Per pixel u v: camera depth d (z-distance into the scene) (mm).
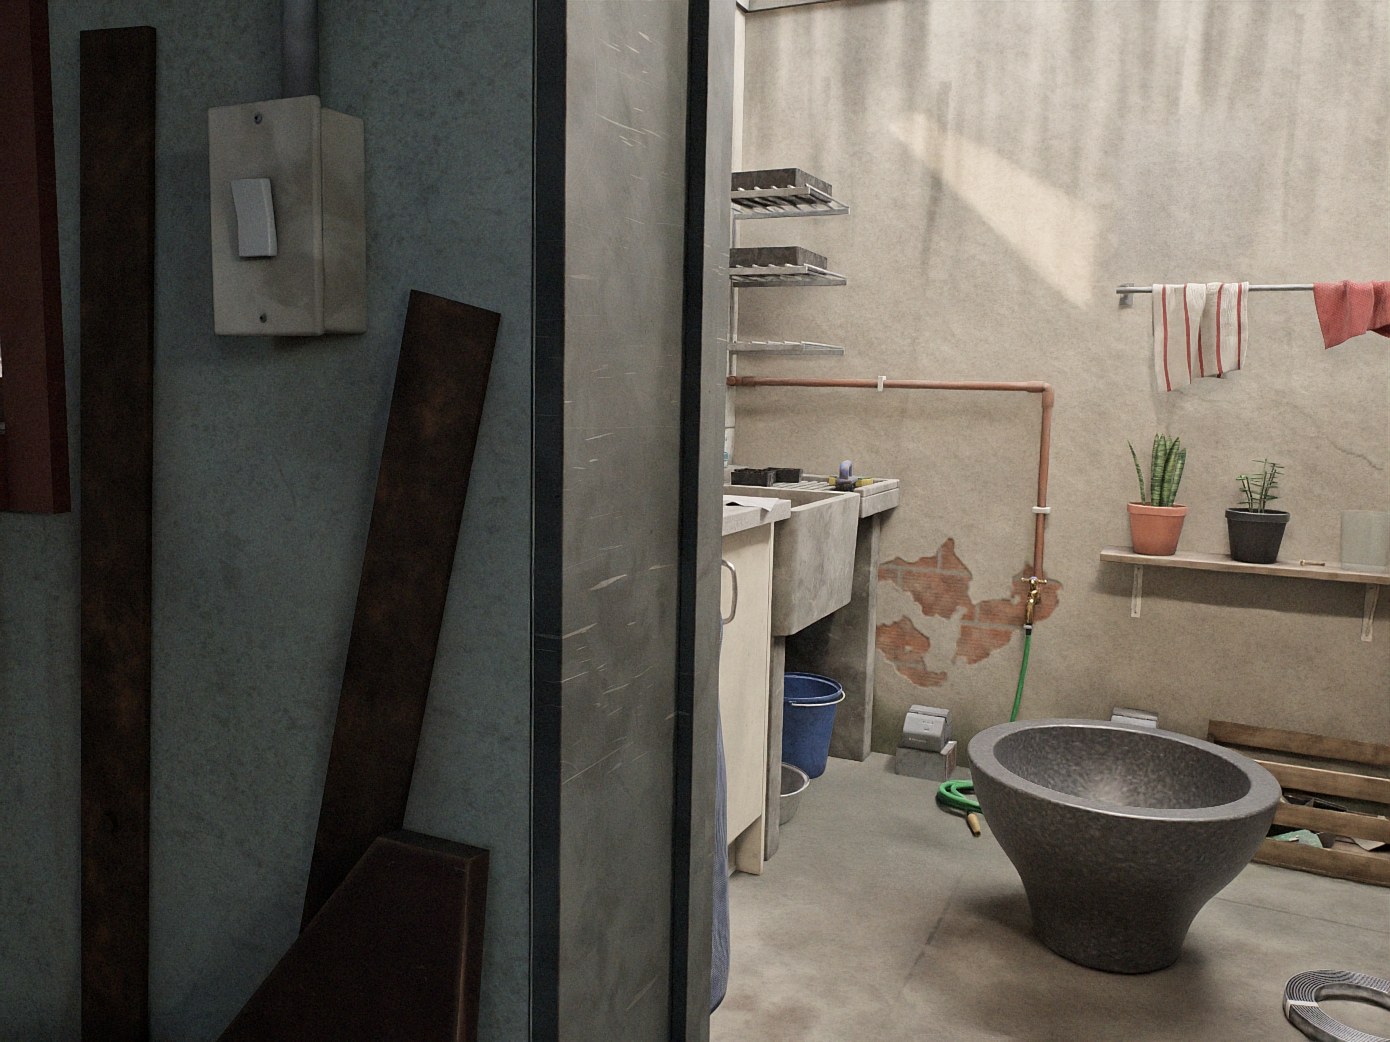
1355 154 2735
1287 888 2546
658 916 677
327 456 604
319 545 613
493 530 560
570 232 532
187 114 624
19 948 773
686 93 633
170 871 695
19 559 730
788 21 3329
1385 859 2559
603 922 613
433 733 591
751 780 2458
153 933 708
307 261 546
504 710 568
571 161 528
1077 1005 2038
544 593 552
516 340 543
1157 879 1988
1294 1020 1988
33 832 753
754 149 3416
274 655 637
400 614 582
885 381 3278
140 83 628
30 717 742
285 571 626
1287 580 2893
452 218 552
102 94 643
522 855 573
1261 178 2829
